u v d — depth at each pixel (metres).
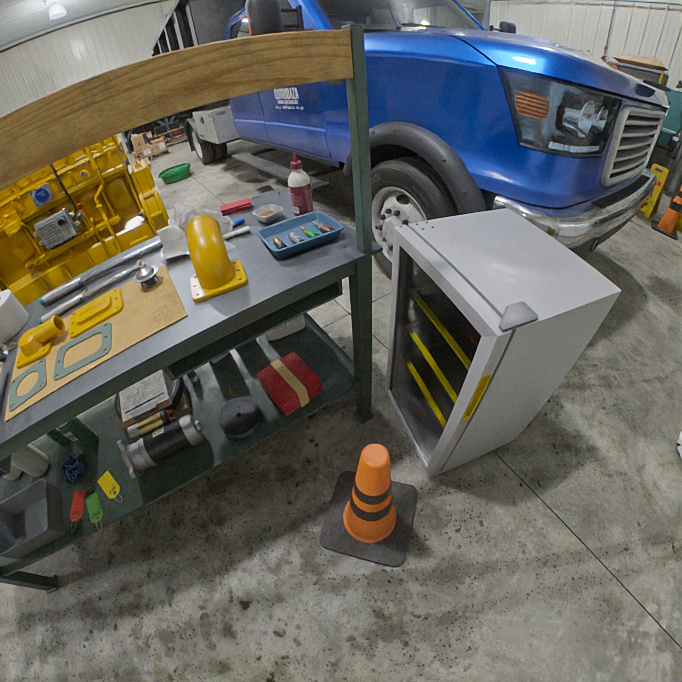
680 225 2.346
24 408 0.533
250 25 1.297
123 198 1.811
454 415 0.835
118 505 0.928
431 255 0.758
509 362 0.657
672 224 2.266
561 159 0.899
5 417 0.520
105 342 0.640
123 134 8.327
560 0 2.937
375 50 1.185
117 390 0.627
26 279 1.688
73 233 1.675
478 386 0.685
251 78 0.392
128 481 0.990
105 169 1.600
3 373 0.601
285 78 0.416
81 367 0.597
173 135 9.402
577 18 2.937
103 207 1.768
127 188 1.787
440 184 1.386
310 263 0.756
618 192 1.183
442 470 1.157
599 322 0.689
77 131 0.311
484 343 0.611
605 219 1.047
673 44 2.120
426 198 1.416
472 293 0.647
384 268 2.048
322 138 1.993
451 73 0.974
